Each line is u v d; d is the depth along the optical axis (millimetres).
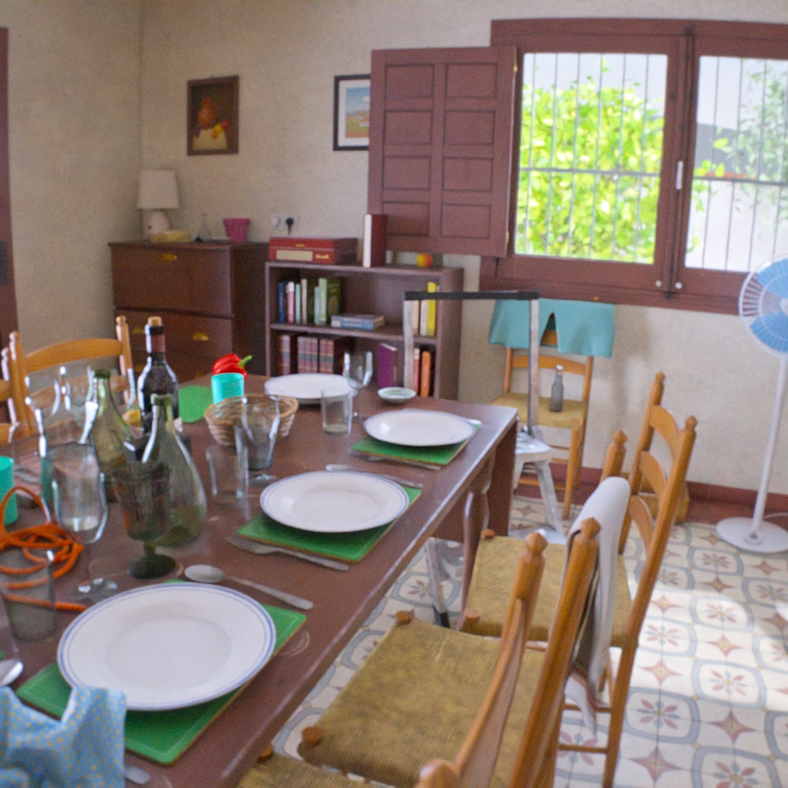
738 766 1529
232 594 863
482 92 3028
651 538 1329
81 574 933
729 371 3007
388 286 3468
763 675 1878
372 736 1082
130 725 644
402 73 3106
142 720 653
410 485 1297
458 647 1333
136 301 3567
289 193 3562
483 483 1795
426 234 3263
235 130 3563
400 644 1337
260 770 994
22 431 1687
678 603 2284
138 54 3663
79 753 552
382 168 3241
